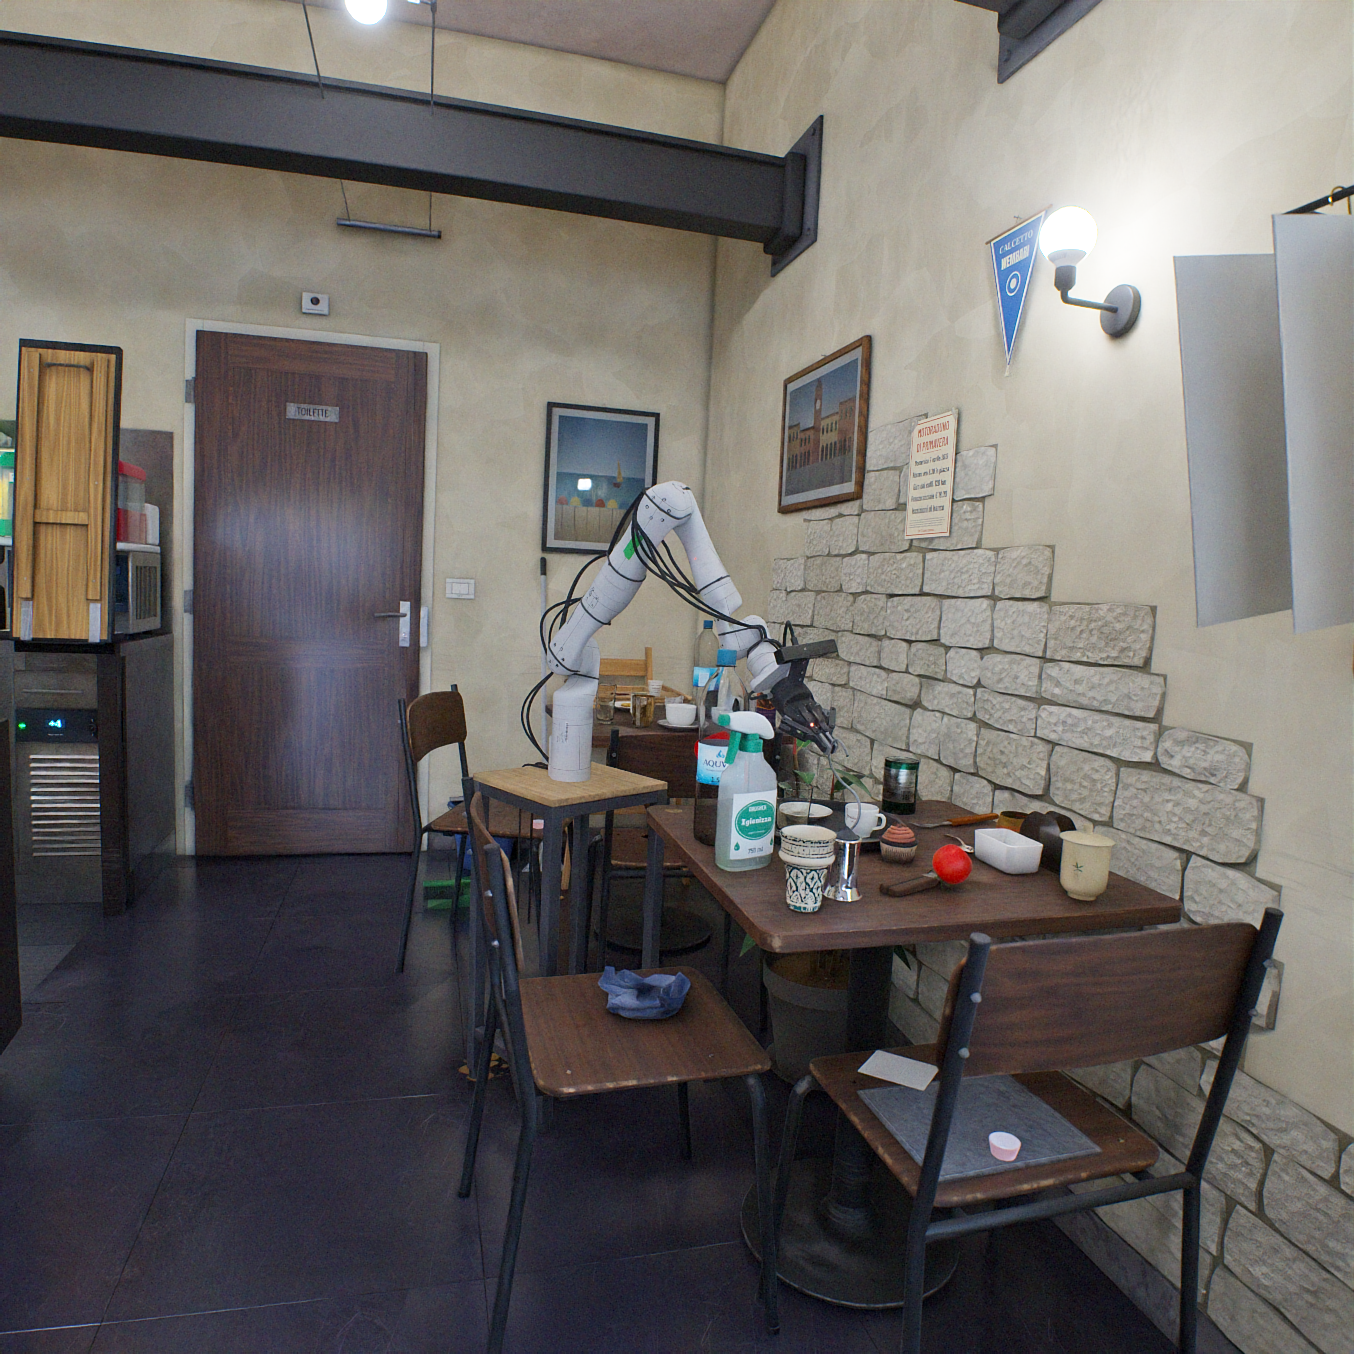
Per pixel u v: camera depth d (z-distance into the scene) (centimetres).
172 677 357.5
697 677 312.2
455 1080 212.9
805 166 299.4
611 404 395.3
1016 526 190.8
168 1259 149.7
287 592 363.5
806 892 124.8
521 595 394.2
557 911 189.9
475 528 385.8
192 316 347.5
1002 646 194.0
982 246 203.7
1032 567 184.0
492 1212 167.9
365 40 352.3
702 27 351.6
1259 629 133.1
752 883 137.4
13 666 290.1
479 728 395.7
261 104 255.9
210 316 349.2
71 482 280.9
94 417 280.6
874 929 121.1
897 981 231.9
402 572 374.7
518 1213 127.1
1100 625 164.8
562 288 384.2
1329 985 120.5
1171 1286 143.4
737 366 368.9
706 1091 214.2
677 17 345.9
